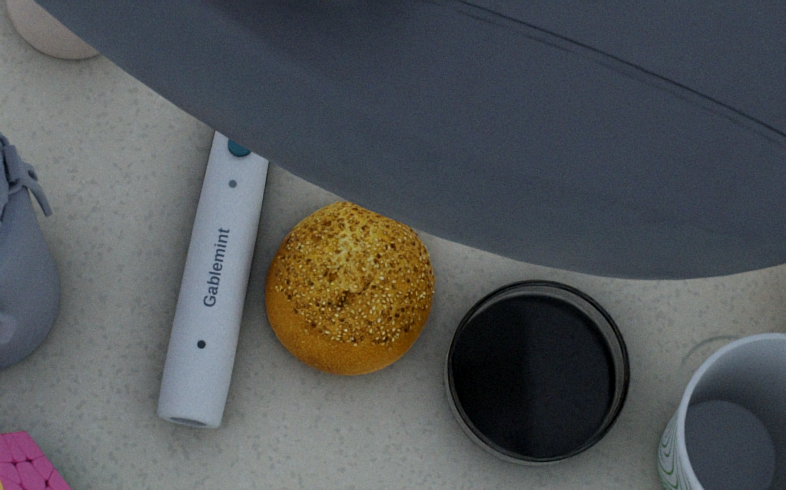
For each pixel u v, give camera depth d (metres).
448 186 0.351
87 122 0.918
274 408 0.899
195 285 0.881
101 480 0.887
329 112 0.347
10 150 0.702
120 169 0.914
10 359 0.873
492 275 0.918
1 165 0.692
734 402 0.907
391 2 0.352
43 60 0.922
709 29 0.332
